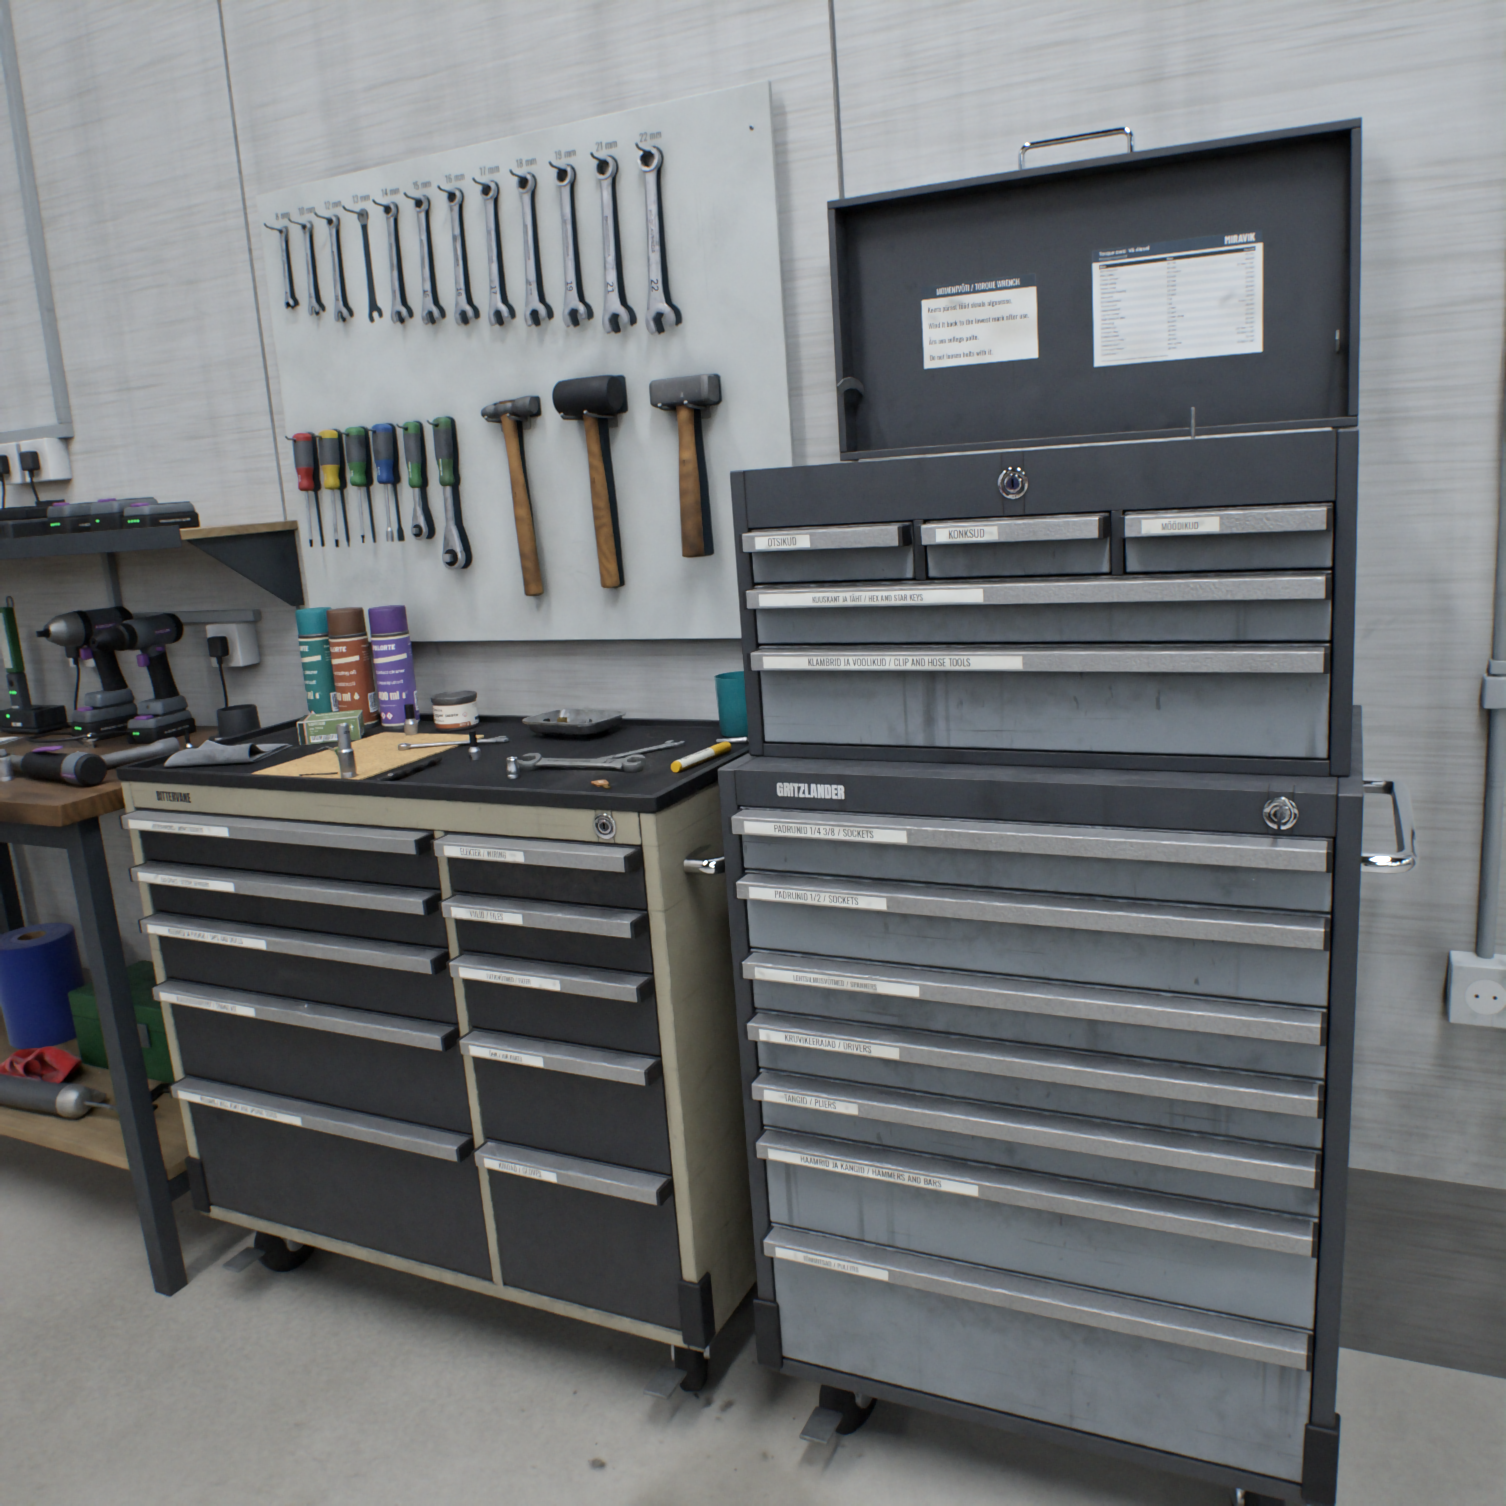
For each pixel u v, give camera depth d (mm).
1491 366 1489
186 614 2498
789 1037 1497
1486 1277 1718
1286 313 1548
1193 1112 1338
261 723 2500
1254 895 1262
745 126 1787
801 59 1762
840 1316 1596
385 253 2097
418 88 2036
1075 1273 1440
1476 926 1630
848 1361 1606
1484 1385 1728
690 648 2044
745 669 1526
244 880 1853
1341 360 1533
